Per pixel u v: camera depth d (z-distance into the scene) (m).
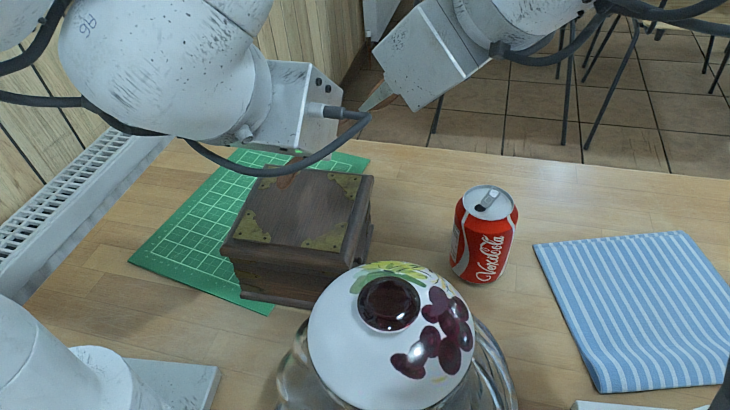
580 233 0.576
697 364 0.434
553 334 0.482
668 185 0.624
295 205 0.499
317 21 1.783
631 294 0.504
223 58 0.244
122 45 0.213
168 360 0.493
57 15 0.225
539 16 0.282
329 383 0.287
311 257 0.452
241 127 0.294
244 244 0.466
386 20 2.439
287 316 0.521
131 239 0.626
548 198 0.623
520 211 0.610
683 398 0.427
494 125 1.979
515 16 0.287
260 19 0.250
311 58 1.780
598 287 0.514
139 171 0.834
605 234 0.572
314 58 1.810
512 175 0.661
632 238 0.559
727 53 1.862
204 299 0.546
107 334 0.522
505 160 0.686
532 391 0.442
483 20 0.301
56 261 0.686
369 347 0.284
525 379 0.450
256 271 0.494
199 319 0.527
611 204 0.607
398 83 0.365
